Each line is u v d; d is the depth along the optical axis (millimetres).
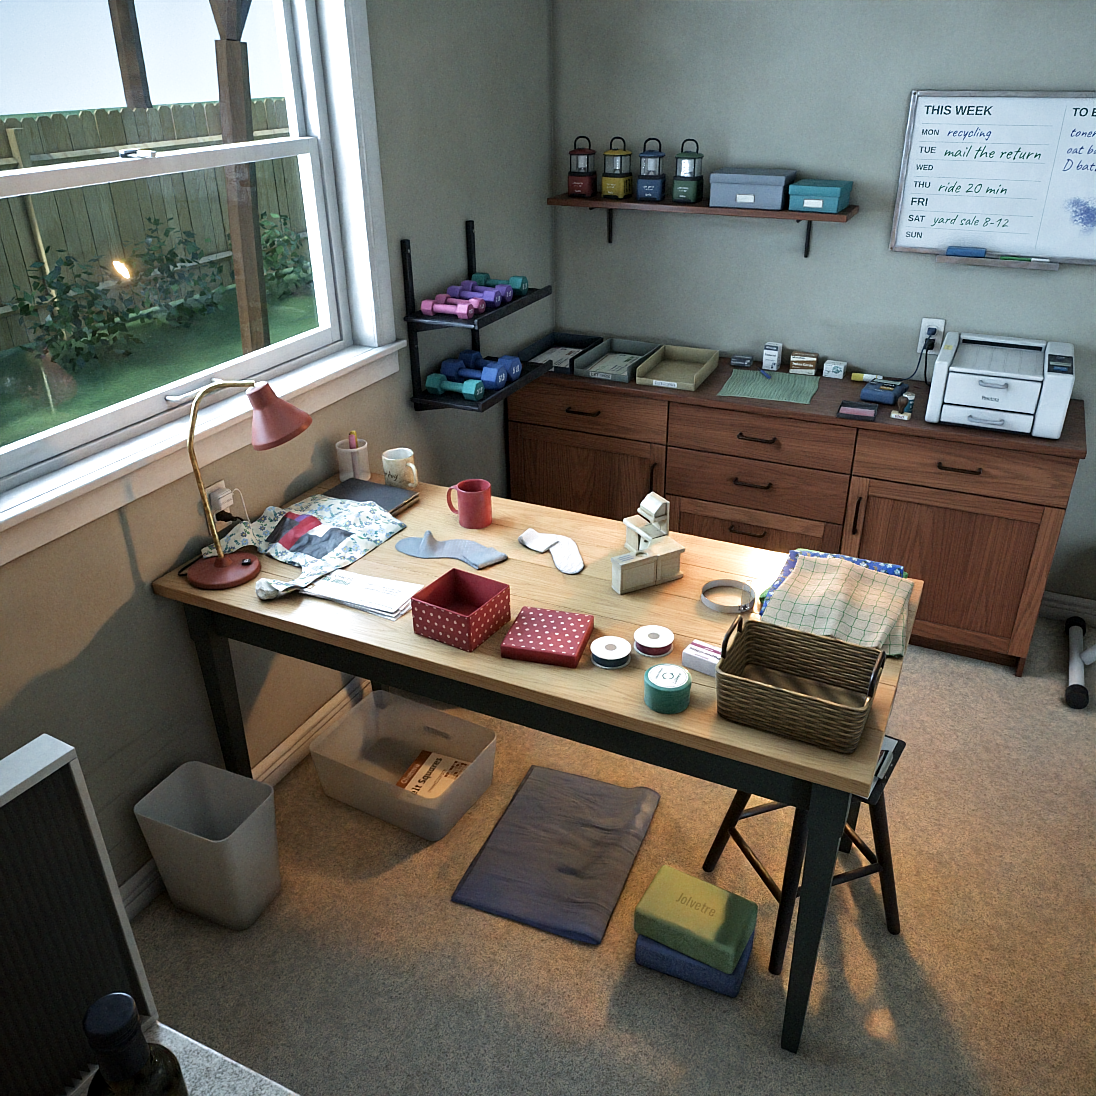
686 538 2212
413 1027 1930
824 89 2905
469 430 3201
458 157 2820
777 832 2401
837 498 2965
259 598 1987
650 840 2380
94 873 850
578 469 3342
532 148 3220
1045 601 3269
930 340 3057
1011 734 2734
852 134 2924
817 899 1666
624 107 3185
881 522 2944
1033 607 2845
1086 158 2685
